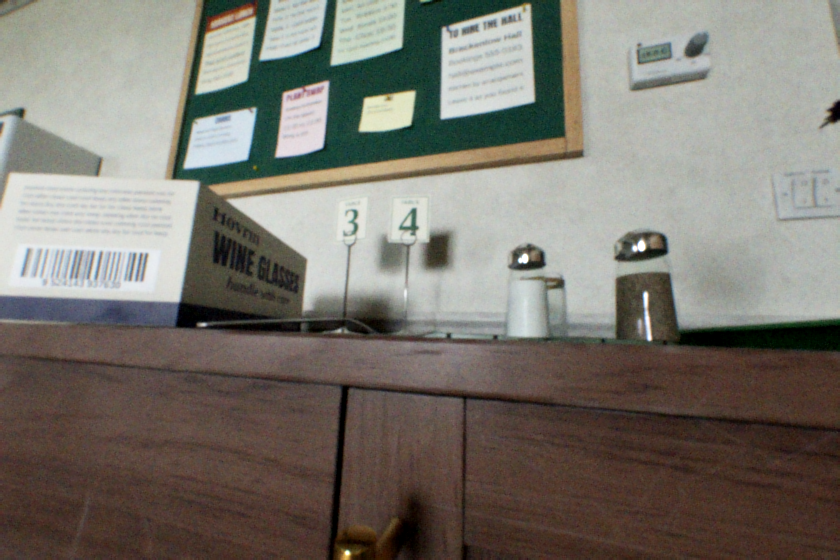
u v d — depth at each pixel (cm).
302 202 74.3
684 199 51.7
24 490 17.1
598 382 9.2
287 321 18.0
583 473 9.9
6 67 130.3
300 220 73.6
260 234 33.9
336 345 11.8
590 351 9.4
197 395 14.8
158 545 14.0
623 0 60.1
